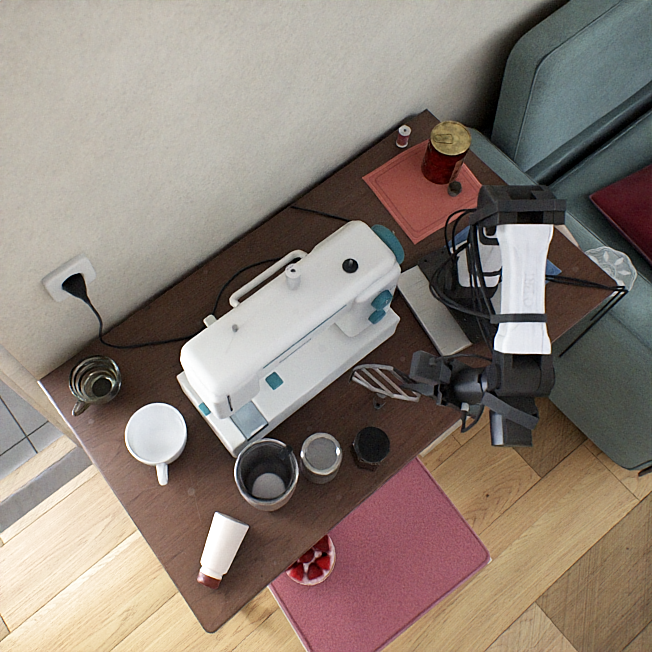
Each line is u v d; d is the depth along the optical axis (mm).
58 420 1766
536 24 1823
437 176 1607
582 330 1768
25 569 2042
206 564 1283
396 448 1403
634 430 1856
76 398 1445
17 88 910
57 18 873
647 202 1842
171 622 1987
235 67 1156
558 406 2093
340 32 1279
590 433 2040
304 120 1420
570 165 2160
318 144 1532
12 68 884
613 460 2051
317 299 1211
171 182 1276
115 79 1005
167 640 1971
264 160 1432
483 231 1196
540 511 2094
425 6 1406
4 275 1168
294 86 1308
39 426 2194
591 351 1797
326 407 1435
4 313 1246
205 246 1539
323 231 1589
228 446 1330
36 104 947
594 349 1781
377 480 1380
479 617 1991
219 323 1197
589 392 1915
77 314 1405
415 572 1591
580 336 1777
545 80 1684
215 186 1384
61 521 2089
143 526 1351
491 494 2112
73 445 2171
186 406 1437
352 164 1655
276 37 1170
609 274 1698
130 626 1984
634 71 1927
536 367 1079
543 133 1847
